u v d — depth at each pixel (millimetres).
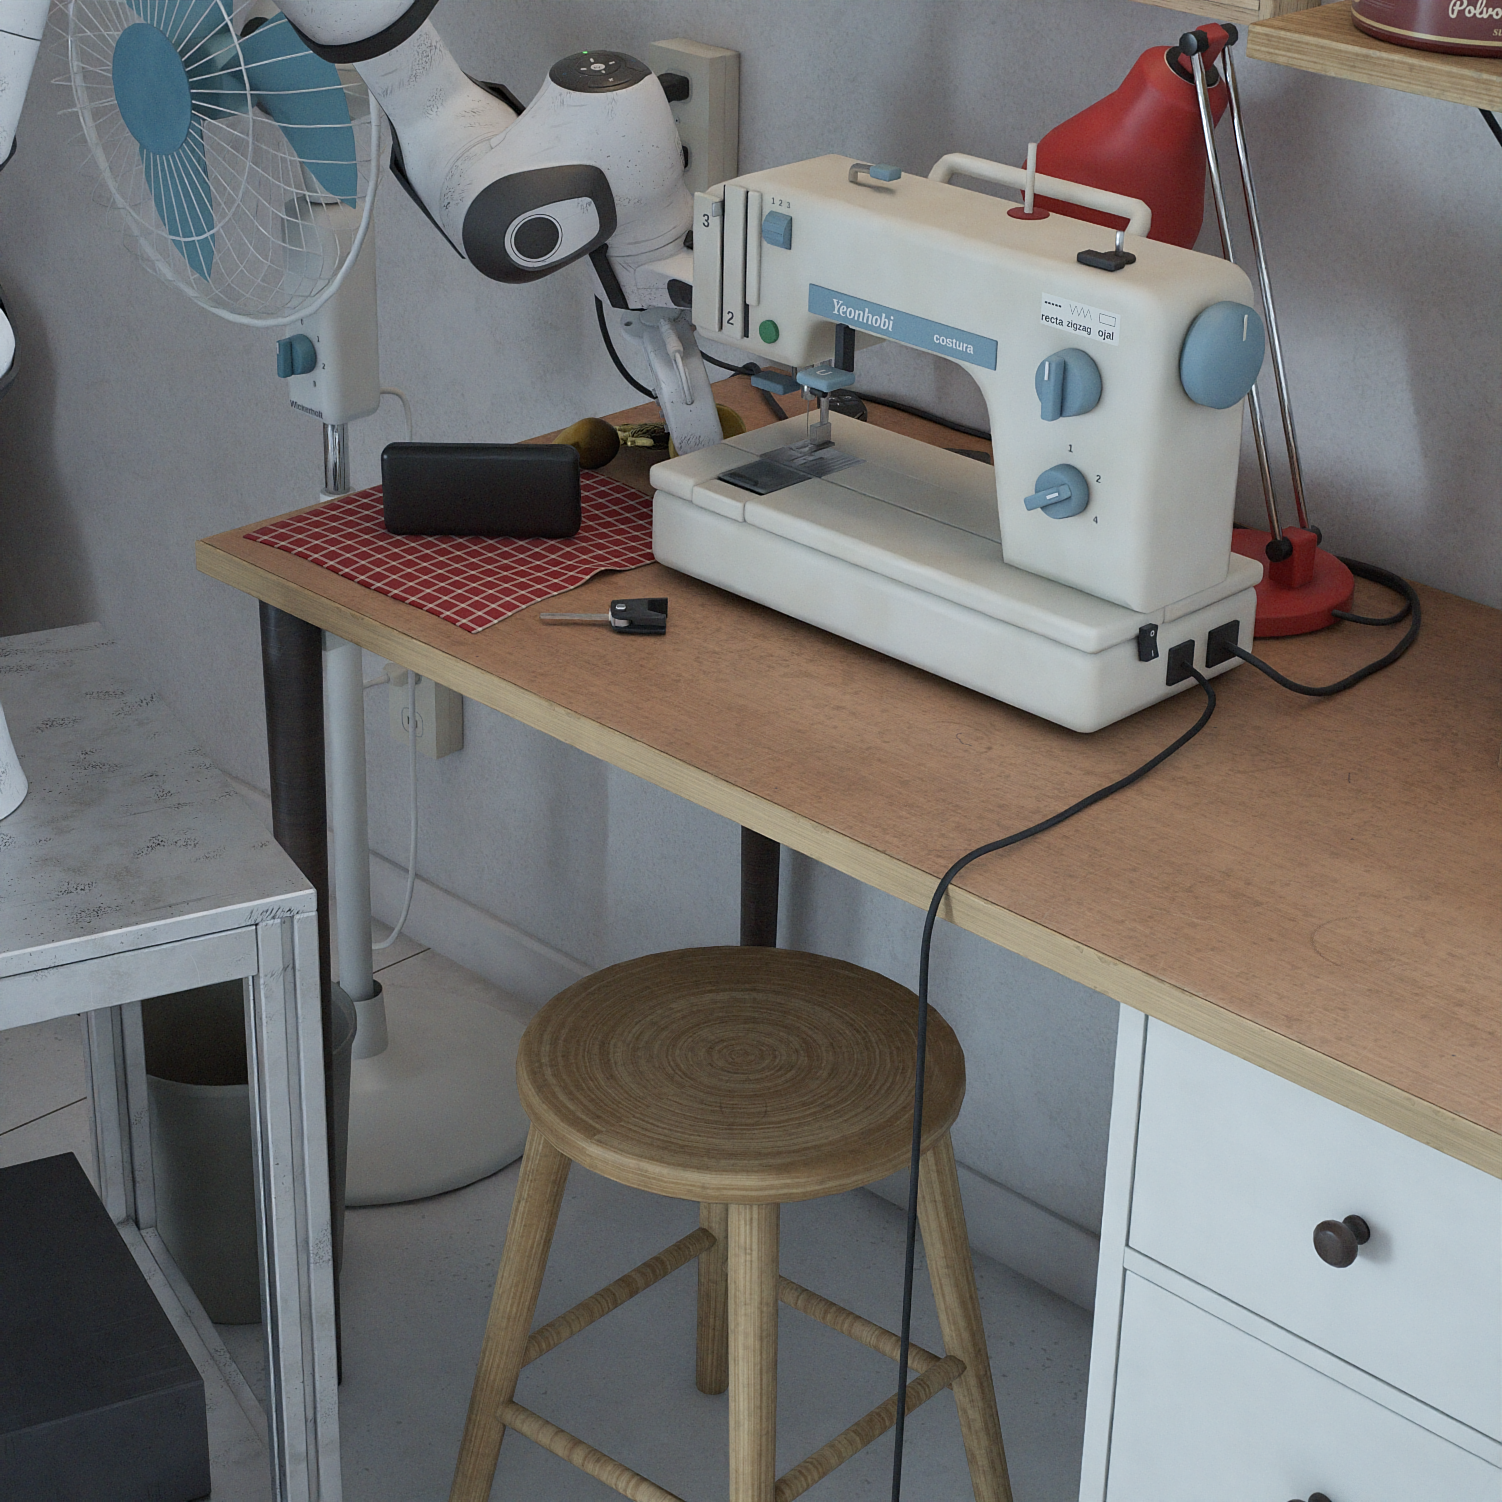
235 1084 2765
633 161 2196
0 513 3654
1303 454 2291
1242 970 1731
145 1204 2542
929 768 1954
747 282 2125
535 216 2176
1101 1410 1891
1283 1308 1759
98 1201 2386
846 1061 2217
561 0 2713
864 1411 2578
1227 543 2021
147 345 3330
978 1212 2775
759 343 2141
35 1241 2337
